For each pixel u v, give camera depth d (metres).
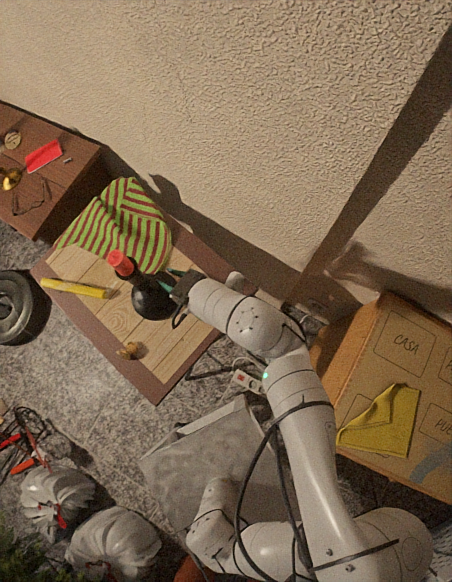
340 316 1.290
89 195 1.104
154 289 0.782
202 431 0.878
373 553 0.228
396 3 0.223
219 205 0.841
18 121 0.982
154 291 0.781
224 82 0.432
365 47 0.281
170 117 0.581
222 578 1.264
